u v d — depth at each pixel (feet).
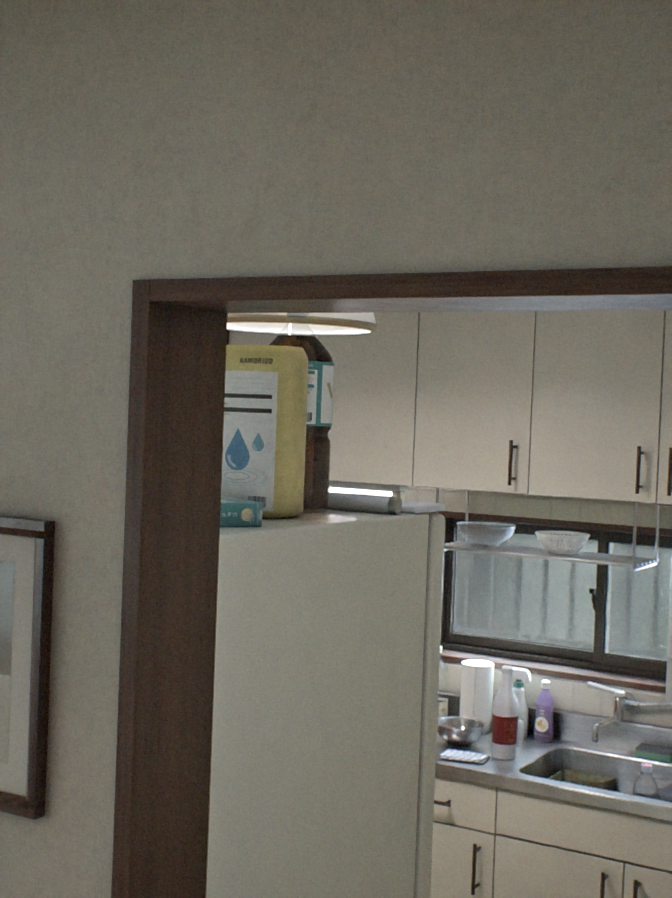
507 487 13.072
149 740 4.255
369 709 5.988
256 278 3.933
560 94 3.463
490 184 3.567
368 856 6.047
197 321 4.376
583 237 3.432
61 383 4.369
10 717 4.459
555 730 13.927
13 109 4.476
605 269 3.374
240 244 3.994
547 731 13.710
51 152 4.388
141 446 4.162
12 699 4.454
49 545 4.366
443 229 3.641
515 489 13.028
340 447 14.067
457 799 12.648
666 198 3.319
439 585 6.585
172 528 4.309
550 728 13.719
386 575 6.073
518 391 13.008
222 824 4.985
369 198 3.762
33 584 4.391
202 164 4.067
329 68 3.829
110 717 4.265
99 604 4.287
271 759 5.270
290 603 5.341
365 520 5.884
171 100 4.128
